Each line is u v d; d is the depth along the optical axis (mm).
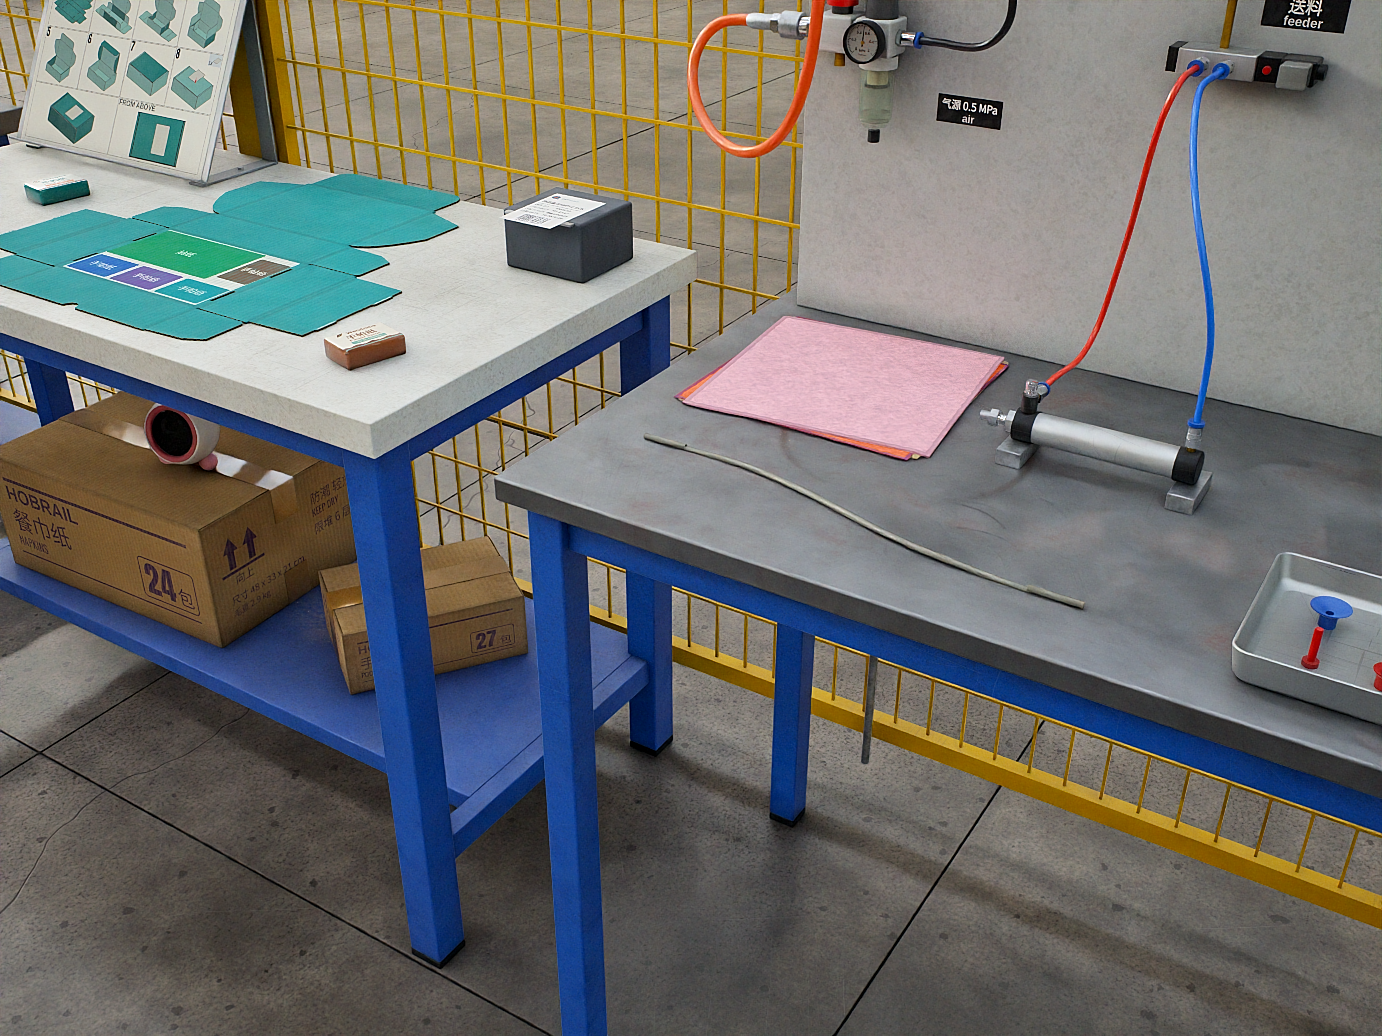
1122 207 1378
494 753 1890
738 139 5271
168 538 2042
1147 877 1939
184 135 2042
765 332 1552
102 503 2092
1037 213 1428
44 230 1858
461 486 2914
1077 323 1456
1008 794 2087
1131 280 1405
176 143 2049
